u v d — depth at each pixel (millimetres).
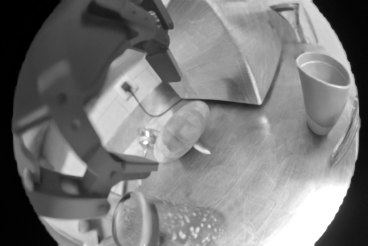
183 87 319
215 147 179
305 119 90
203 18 95
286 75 158
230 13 84
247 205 87
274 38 162
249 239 54
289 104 124
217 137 192
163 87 507
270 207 67
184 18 109
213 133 205
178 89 359
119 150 465
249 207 84
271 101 156
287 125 111
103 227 172
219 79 182
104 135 421
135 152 385
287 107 125
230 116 205
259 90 139
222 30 96
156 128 405
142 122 496
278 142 109
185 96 366
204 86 236
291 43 200
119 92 411
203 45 139
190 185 156
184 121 129
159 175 216
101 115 398
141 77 452
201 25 107
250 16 103
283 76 164
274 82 175
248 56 112
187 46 163
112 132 439
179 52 191
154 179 216
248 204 87
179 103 429
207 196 127
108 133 430
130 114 461
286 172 79
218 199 115
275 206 64
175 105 443
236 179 120
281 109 132
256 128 149
